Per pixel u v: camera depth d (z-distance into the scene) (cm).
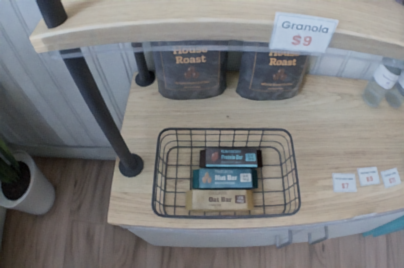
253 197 48.5
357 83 63.2
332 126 56.1
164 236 62.8
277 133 55.7
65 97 76.2
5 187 84.1
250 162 50.1
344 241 89.7
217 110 59.2
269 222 45.8
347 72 63.0
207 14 21.2
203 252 92.2
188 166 52.4
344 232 72.1
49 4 19.5
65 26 21.7
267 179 50.3
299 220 45.5
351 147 53.0
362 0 24.2
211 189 48.3
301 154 52.8
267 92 57.2
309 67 63.0
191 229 47.2
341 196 47.3
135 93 62.6
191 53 49.0
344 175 49.5
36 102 78.2
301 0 22.9
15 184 85.0
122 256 91.4
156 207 48.1
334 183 48.7
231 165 50.0
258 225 45.6
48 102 78.4
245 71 54.1
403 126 55.3
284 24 20.4
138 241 94.7
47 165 112.4
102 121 36.4
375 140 53.6
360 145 53.2
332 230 63.6
